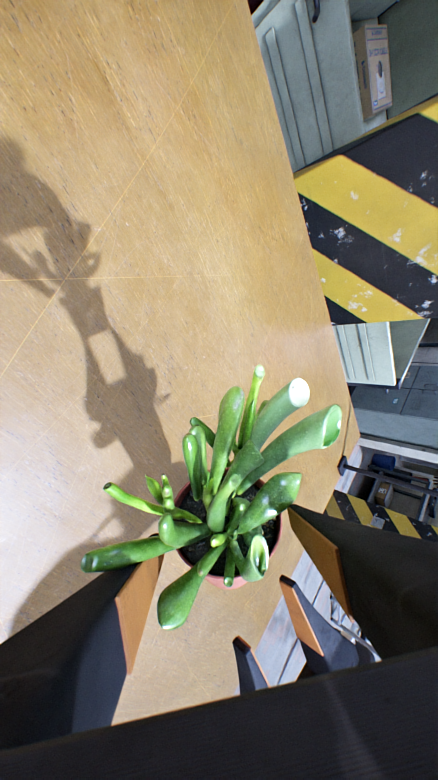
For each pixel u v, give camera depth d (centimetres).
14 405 33.3
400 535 7.3
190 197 46.2
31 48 30.2
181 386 49.9
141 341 43.5
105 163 36.7
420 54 142.6
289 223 65.3
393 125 53.9
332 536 8.2
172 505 10.4
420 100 153.1
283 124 91.6
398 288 73.7
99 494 42.0
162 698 56.6
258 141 55.1
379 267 72.9
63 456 37.8
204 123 46.2
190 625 59.6
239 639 14.5
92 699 5.4
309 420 10.1
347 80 76.3
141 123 39.2
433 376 269.3
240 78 50.1
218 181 49.7
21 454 34.4
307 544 10.3
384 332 121.6
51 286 34.3
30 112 30.8
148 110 39.6
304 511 11.2
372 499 380.7
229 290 54.9
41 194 32.5
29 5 29.6
